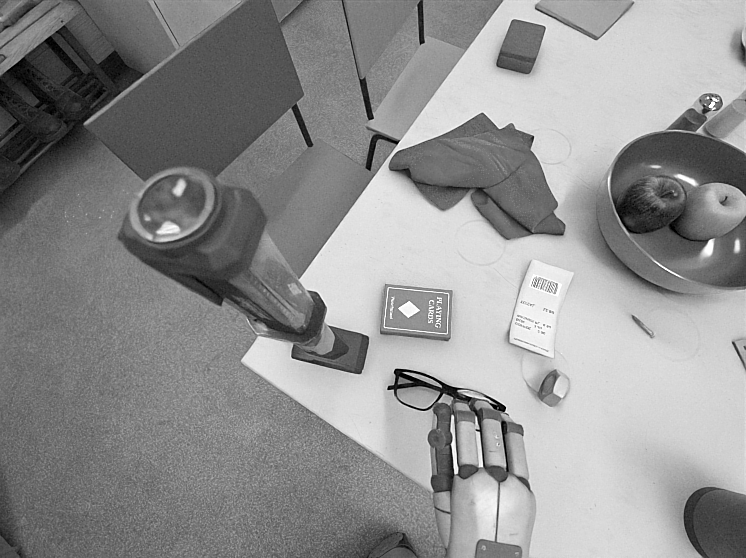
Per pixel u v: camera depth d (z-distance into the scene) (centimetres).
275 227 84.7
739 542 31.3
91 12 145.1
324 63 166.9
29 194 146.5
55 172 150.1
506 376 43.8
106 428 112.1
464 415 29.7
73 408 114.7
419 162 51.4
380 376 44.4
